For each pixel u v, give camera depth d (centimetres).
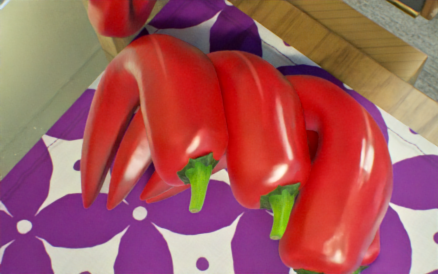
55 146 47.5
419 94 47.5
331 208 34.8
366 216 34.7
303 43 49.1
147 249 44.9
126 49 40.7
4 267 45.0
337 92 38.0
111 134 43.5
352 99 37.6
